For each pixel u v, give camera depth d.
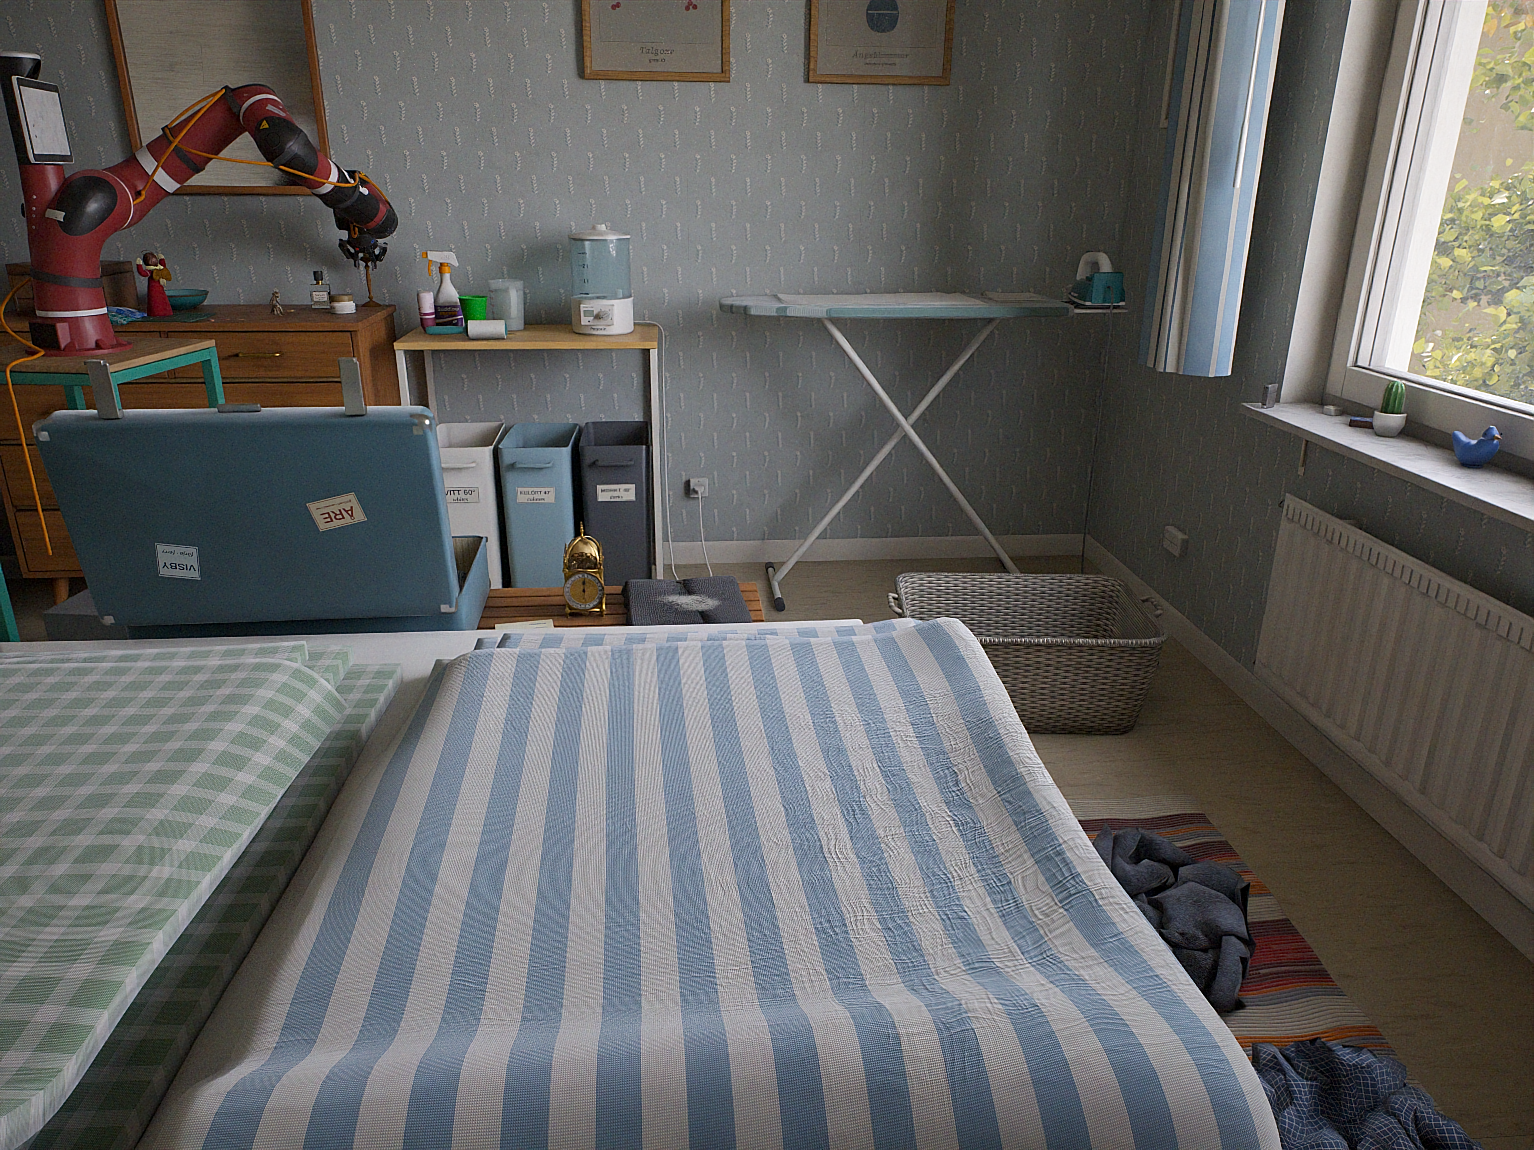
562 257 3.328
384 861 0.985
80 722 1.233
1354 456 2.152
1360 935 1.917
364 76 3.110
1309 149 2.448
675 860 0.994
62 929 0.898
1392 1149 1.359
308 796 1.265
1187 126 2.509
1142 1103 0.730
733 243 3.357
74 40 3.018
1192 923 1.810
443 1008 0.816
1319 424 2.358
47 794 1.090
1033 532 3.783
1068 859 0.969
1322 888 2.043
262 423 1.588
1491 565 1.935
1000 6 3.191
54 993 0.832
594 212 3.291
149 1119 0.866
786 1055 0.727
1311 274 2.487
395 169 3.201
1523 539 1.861
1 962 0.859
